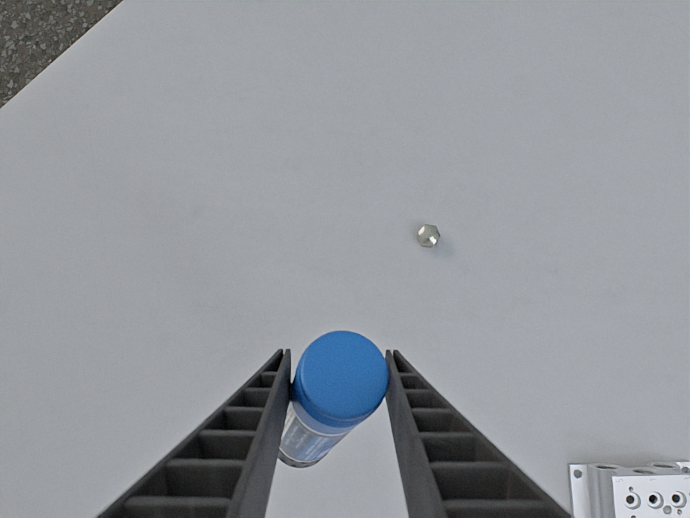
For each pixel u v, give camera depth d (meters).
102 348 0.384
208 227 0.389
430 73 0.390
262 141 0.394
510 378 0.356
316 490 0.358
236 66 0.404
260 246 0.384
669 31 0.377
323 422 0.148
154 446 0.372
